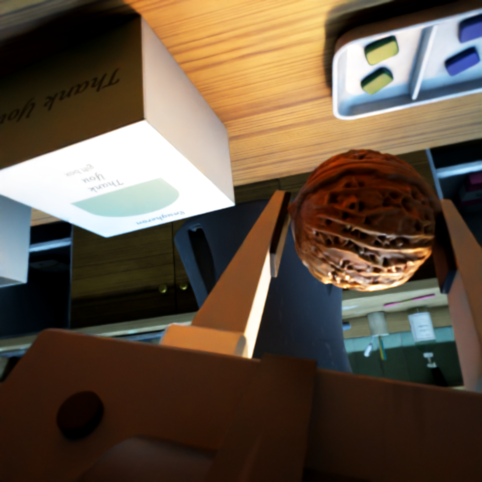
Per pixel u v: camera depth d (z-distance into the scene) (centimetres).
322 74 26.1
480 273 9.7
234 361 6.0
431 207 11.0
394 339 182.7
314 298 44.1
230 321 9.0
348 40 21.9
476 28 22.6
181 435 5.2
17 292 194.8
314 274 12.4
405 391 5.5
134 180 23.8
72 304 157.0
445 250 10.6
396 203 10.1
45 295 214.1
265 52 23.8
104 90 20.0
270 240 11.3
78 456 5.1
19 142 21.3
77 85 20.8
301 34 22.8
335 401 5.4
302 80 26.5
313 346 42.7
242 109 28.7
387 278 11.1
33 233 212.8
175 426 5.3
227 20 21.4
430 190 10.8
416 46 24.1
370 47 23.4
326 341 43.8
